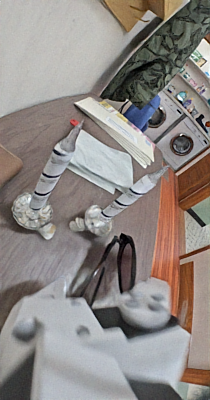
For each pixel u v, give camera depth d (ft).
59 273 0.486
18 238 0.457
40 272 0.449
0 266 0.379
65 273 0.498
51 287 0.289
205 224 8.337
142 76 1.392
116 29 0.829
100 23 0.649
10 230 0.451
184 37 0.968
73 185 0.719
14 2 0.228
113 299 0.550
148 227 0.907
